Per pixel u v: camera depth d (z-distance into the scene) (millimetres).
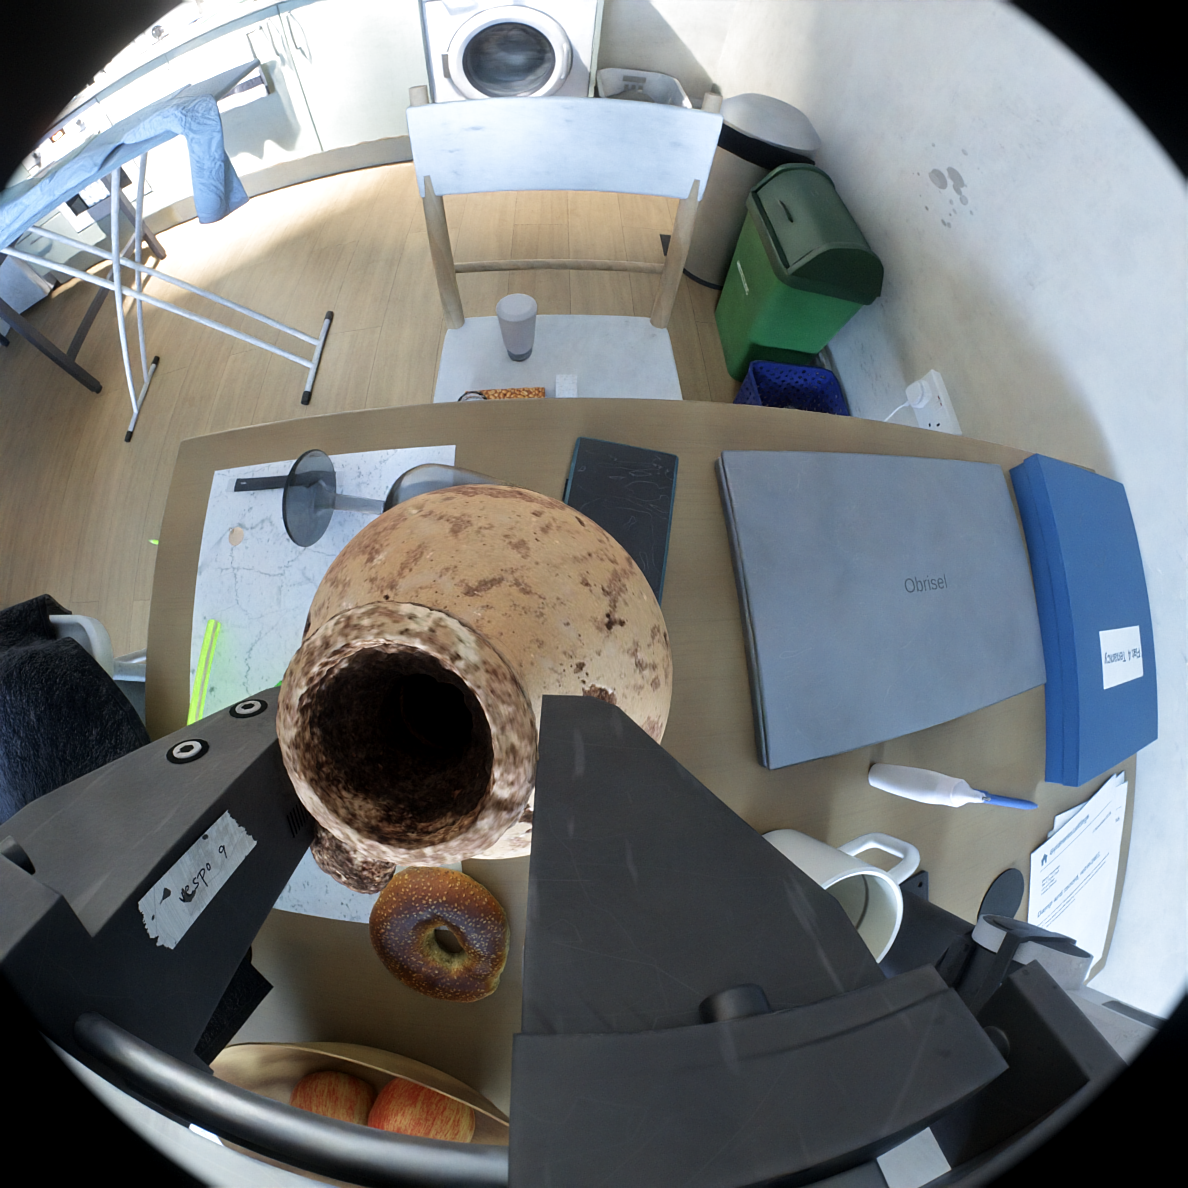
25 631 206
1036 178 345
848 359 1015
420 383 1137
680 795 62
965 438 376
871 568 306
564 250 1287
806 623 292
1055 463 334
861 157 734
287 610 284
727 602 315
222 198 432
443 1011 235
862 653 292
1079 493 332
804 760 273
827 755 276
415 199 1311
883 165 677
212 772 53
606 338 688
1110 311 322
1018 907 278
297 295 1178
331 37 699
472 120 350
